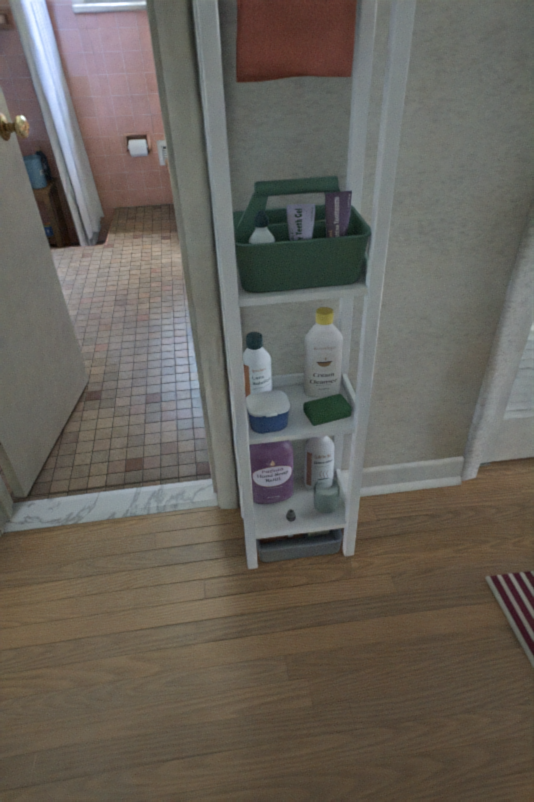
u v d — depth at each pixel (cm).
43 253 173.4
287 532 135.3
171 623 130.9
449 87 99.2
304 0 71.4
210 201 105.6
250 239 92.7
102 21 314.9
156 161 362.8
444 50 95.5
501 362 138.3
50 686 120.4
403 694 116.5
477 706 114.3
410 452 156.1
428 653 123.3
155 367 218.4
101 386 209.2
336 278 95.6
